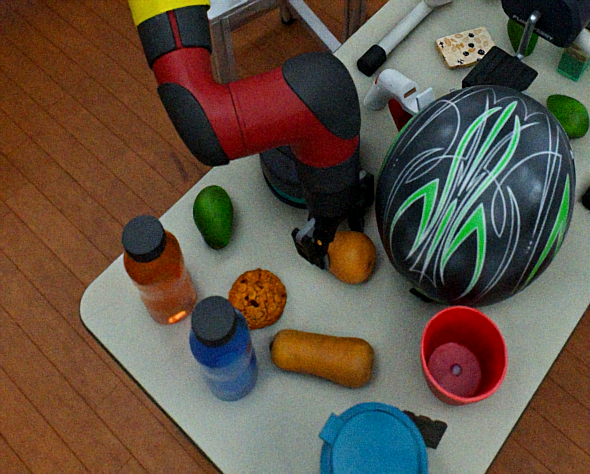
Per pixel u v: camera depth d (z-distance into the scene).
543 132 0.947
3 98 2.123
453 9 1.393
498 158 0.908
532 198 0.901
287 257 1.093
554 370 1.694
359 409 0.796
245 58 2.223
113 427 1.609
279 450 0.939
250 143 0.836
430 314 1.046
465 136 0.928
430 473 0.926
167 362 1.001
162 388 0.981
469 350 1.009
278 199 1.150
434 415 0.966
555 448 1.597
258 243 1.106
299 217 1.132
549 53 1.333
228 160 0.843
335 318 1.040
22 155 2.012
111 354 1.009
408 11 1.388
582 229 1.127
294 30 2.292
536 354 1.015
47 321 1.744
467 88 1.017
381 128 1.231
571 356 1.714
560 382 1.679
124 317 1.037
